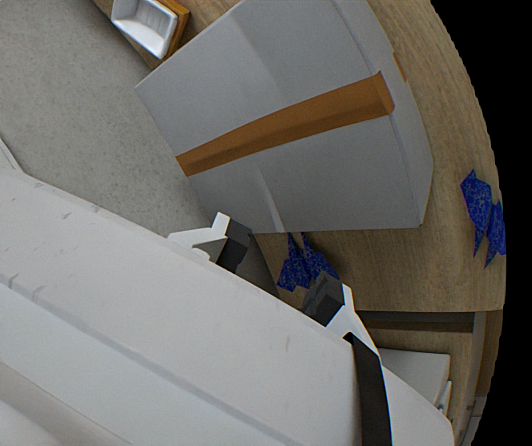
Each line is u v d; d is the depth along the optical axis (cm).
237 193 36.0
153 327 6.4
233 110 29.4
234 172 34.6
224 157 34.7
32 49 54.7
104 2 51.6
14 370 5.6
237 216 38.1
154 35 45.0
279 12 17.7
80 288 7.0
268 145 27.9
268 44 20.9
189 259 7.9
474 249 12.3
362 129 17.0
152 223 55.7
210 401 5.4
